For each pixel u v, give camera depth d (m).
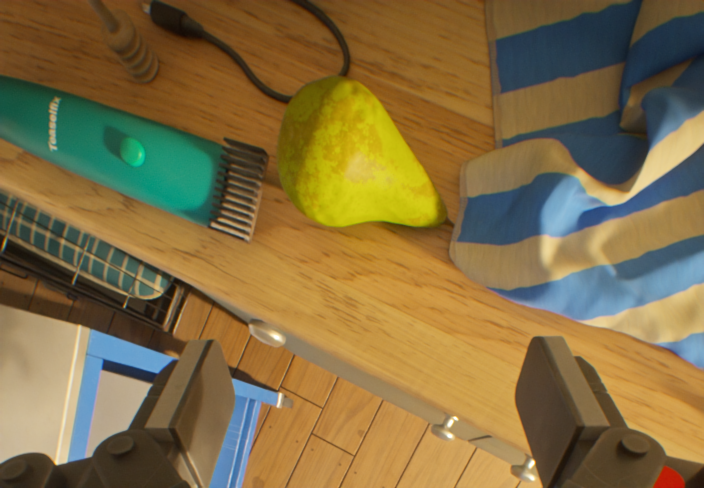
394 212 0.230
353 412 1.120
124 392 0.876
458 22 0.235
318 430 1.141
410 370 0.256
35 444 0.489
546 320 0.241
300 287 0.263
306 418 1.144
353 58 0.246
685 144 0.199
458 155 0.241
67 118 0.239
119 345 0.527
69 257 1.167
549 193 0.207
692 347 0.220
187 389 0.097
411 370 0.256
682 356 0.225
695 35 0.198
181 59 0.263
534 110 0.231
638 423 0.237
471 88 0.237
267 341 0.365
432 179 0.244
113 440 0.083
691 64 0.210
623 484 0.075
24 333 0.478
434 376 0.254
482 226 0.236
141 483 0.078
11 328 0.481
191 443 0.097
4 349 0.485
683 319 0.218
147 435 0.086
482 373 0.249
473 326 0.248
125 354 0.540
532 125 0.231
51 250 1.176
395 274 0.253
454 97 0.239
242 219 0.246
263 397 0.976
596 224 0.223
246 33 0.255
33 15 0.278
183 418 0.093
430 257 0.249
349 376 0.803
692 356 0.223
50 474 0.080
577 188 0.207
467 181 0.235
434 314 0.251
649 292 0.218
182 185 0.244
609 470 0.077
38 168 0.287
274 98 0.254
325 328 0.263
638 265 0.221
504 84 0.232
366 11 0.242
